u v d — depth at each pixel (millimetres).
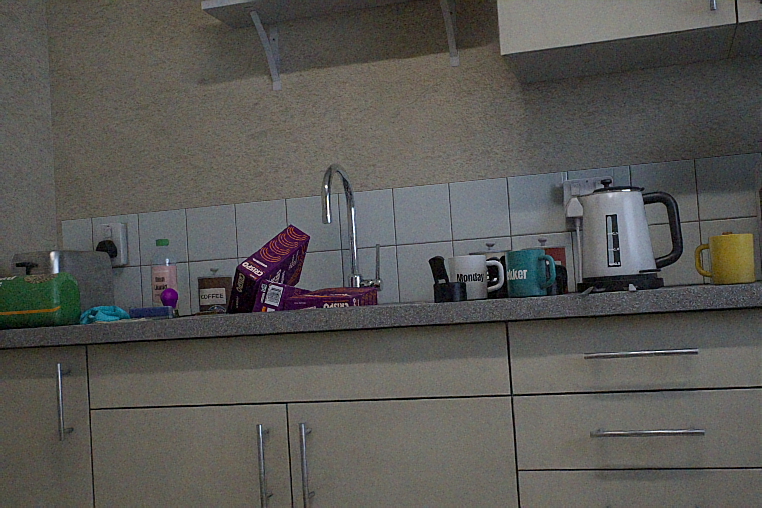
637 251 1982
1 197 2595
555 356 1810
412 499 1881
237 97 2666
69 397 2109
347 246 2559
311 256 2588
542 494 1810
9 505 2145
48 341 2082
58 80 2834
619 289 1961
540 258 1872
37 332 2090
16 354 2151
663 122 2338
